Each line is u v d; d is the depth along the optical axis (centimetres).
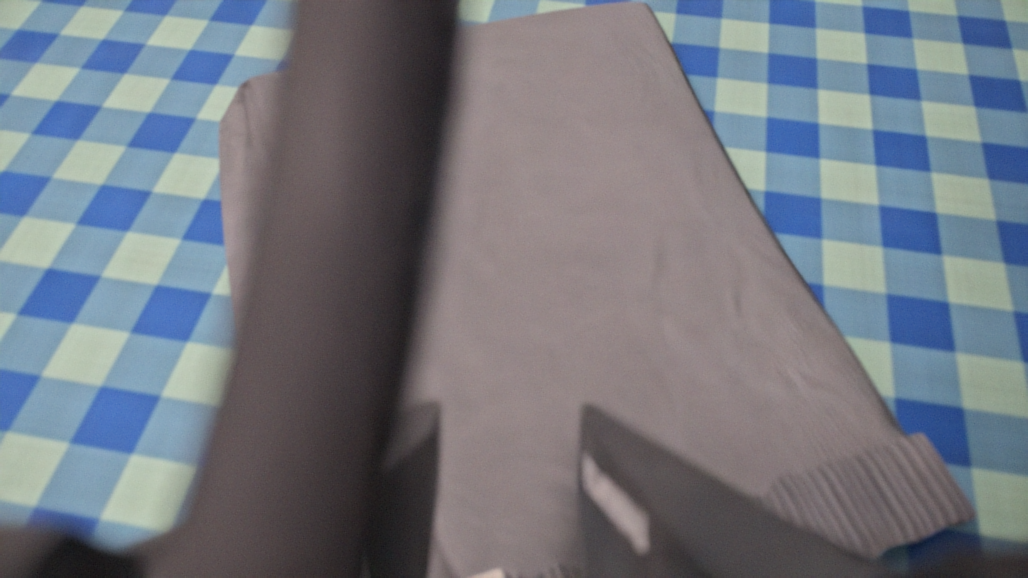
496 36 22.8
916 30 25.3
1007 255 20.3
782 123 23.0
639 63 22.3
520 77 21.7
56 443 17.6
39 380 18.5
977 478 16.9
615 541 8.4
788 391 16.5
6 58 25.0
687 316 17.3
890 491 15.2
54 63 24.8
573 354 16.7
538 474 15.3
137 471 17.2
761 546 6.4
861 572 6.0
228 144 21.4
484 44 22.5
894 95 23.6
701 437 15.7
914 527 14.8
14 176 22.1
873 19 25.7
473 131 20.7
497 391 16.3
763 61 24.6
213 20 26.0
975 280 19.8
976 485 16.8
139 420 17.9
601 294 17.6
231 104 22.4
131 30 25.7
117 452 17.4
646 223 18.8
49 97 23.9
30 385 18.4
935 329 19.0
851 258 20.2
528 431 15.8
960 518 14.9
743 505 7.3
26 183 22.0
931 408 17.8
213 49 25.1
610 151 20.1
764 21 25.7
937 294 19.6
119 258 20.5
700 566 6.2
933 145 22.5
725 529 6.8
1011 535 16.2
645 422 15.9
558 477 15.2
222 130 21.7
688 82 22.5
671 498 7.4
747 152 22.4
